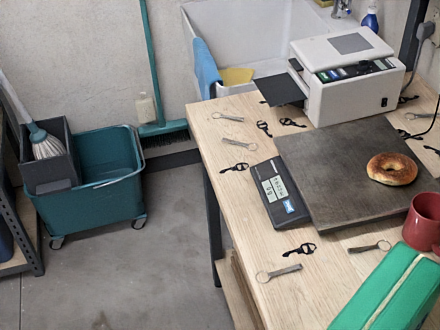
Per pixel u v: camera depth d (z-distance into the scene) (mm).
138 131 2255
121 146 2291
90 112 2184
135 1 1904
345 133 1237
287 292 985
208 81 1556
